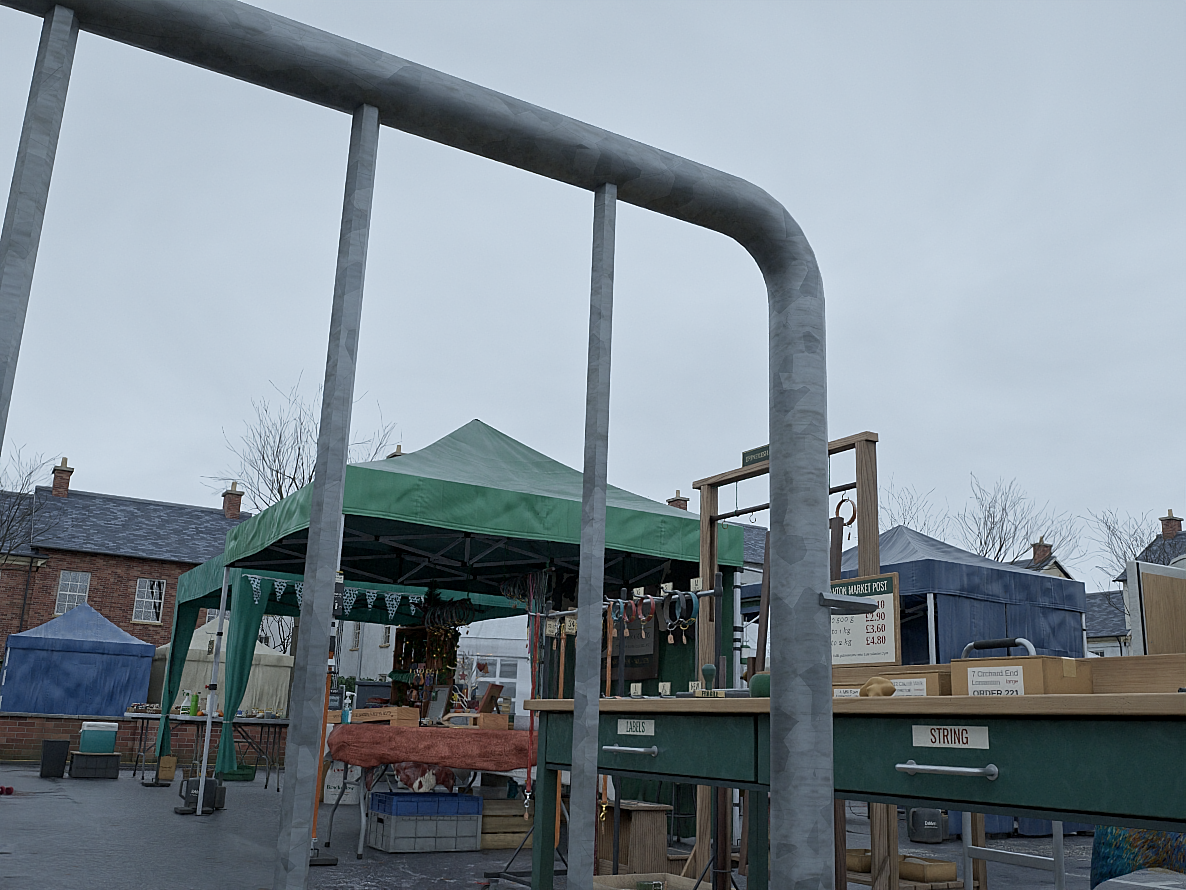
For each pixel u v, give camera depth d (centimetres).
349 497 638.0
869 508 413.8
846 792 175.5
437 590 922.0
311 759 44.7
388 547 954.0
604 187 58.8
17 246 42.7
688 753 212.3
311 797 44.4
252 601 932.7
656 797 770.8
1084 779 138.9
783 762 57.6
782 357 63.2
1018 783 147.3
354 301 49.8
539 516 701.3
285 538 915.0
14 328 42.1
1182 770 128.1
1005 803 148.6
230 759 898.4
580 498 767.8
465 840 669.1
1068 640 969.8
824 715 58.0
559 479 809.7
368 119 52.0
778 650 59.2
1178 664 202.9
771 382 63.8
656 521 748.2
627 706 228.5
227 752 897.7
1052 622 962.6
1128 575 560.4
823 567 60.1
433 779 782.9
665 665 841.6
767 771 191.9
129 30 47.0
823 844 56.3
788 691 58.3
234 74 49.9
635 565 905.8
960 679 218.6
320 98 51.5
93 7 45.8
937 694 225.1
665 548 748.7
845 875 339.7
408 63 53.0
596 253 58.0
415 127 53.8
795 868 55.8
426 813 659.8
